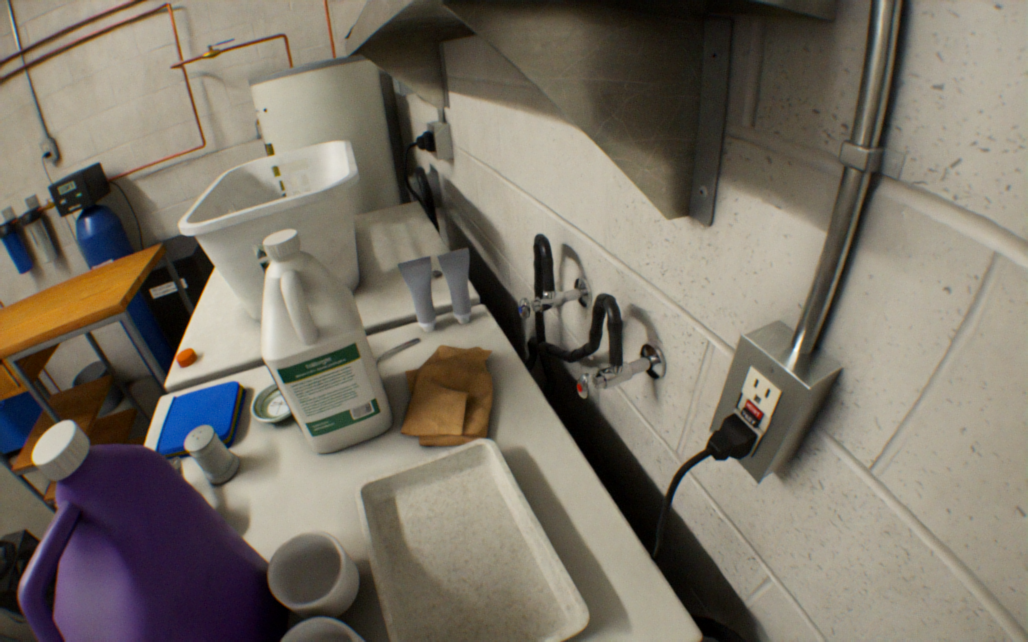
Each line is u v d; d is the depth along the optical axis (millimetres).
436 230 1203
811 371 268
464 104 975
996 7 102
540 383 1013
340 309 512
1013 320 143
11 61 1098
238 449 588
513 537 465
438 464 532
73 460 209
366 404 563
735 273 356
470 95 913
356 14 1774
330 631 343
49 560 167
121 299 1053
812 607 323
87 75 1351
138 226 1724
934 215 177
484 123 879
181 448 562
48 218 1570
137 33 1375
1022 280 134
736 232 341
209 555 288
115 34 1324
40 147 1358
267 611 345
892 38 154
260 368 749
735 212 335
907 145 181
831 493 294
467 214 1244
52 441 206
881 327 230
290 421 636
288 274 465
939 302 186
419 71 1045
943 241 176
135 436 1853
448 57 990
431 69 1054
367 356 540
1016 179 126
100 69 1371
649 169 344
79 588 198
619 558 435
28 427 1695
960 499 182
